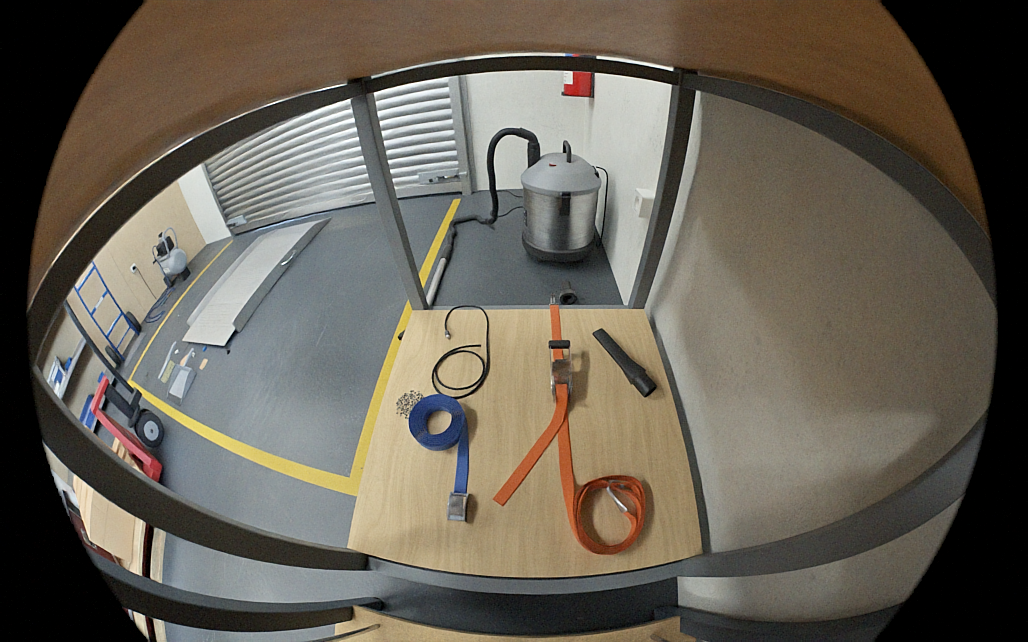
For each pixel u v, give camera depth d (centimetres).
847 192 16.5
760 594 20.2
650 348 71.8
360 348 104.8
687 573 34.1
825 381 22.4
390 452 55.7
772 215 32.0
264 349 105.7
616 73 39.9
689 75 35.1
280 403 86.8
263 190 186.0
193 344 109.4
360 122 46.9
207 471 61.9
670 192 56.1
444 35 19.1
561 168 103.6
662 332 77.9
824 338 23.2
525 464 53.7
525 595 49.1
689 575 33.2
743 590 24.5
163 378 86.8
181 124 8.8
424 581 38.5
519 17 14.6
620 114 95.8
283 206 200.1
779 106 18.6
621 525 43.5
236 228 208.9
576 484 50.2
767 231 33.8
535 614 45.3
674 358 69.9
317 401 88.2
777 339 32.9
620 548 38.6
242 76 8.9
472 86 149.5
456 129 164.3
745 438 38.2
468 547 42.4
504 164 189.6
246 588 36.6
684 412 62.3
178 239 179.0
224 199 184.6
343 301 125.1
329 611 27.9
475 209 180.9
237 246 195.4
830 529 11.1
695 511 42.6
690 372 61.0
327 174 184.9
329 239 171.8
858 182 14.2
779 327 32.5
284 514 58.8
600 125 127.4
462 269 135.7
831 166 17.9
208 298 131.9
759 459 33.3
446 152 179.0
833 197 19.1
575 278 127.3
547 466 53.2
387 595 47.4
